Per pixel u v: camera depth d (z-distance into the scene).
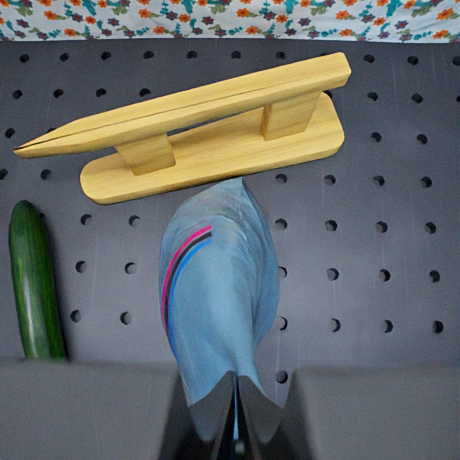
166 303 0.279
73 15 0.408
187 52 0.437
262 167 0.389
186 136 0.391
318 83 0.300
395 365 0.358
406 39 0.428
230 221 0.282
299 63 0.300
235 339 0.141
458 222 0.386
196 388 0.232
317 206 0.394
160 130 0.304
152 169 0.375
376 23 0.407
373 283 0.376
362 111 0.415
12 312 0.379
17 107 0.429
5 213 0.402
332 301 0.373
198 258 0.229
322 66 0.299
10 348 0.371
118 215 0.398
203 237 0.255
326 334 0.367
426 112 0.413
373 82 0.423
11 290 0.384
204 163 0.384
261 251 0.295
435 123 0.410
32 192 0.406
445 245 0.381
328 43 0.435
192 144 0.389
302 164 0.404
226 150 0.386
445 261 0.378
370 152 0.405
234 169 0.382
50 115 0.425
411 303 0.370
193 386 0.241
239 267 0.212
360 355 0.361
